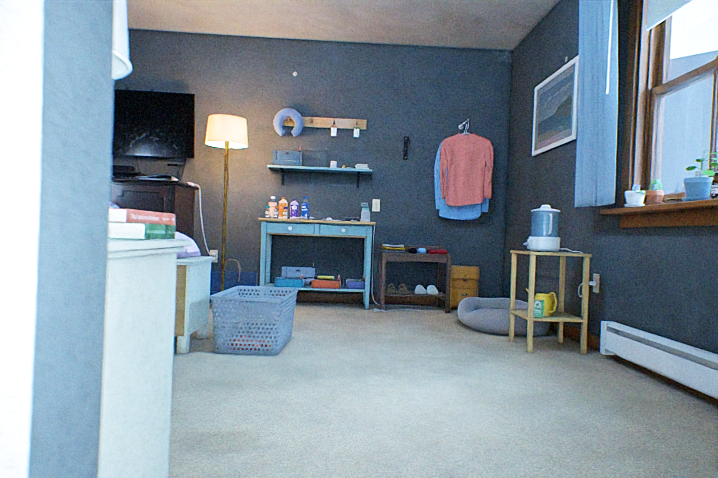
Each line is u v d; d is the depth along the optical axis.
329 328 3.521
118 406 0.699
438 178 4.779
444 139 4.703
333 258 4.868
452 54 4.906
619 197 2.954
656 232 2.604
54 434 0.430
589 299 3.258
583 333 3.003
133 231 0.746
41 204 0.398
